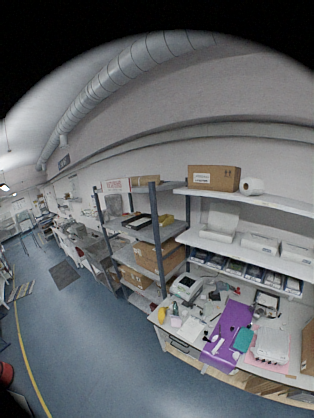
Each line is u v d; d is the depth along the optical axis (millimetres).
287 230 974
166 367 1398
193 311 1152
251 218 1107
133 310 2129
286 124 611
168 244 1434
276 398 839
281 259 808
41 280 2579
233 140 872
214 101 664
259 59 344
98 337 1668
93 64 482
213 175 775
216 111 702
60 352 1345
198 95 681
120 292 2452
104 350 1515
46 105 762
